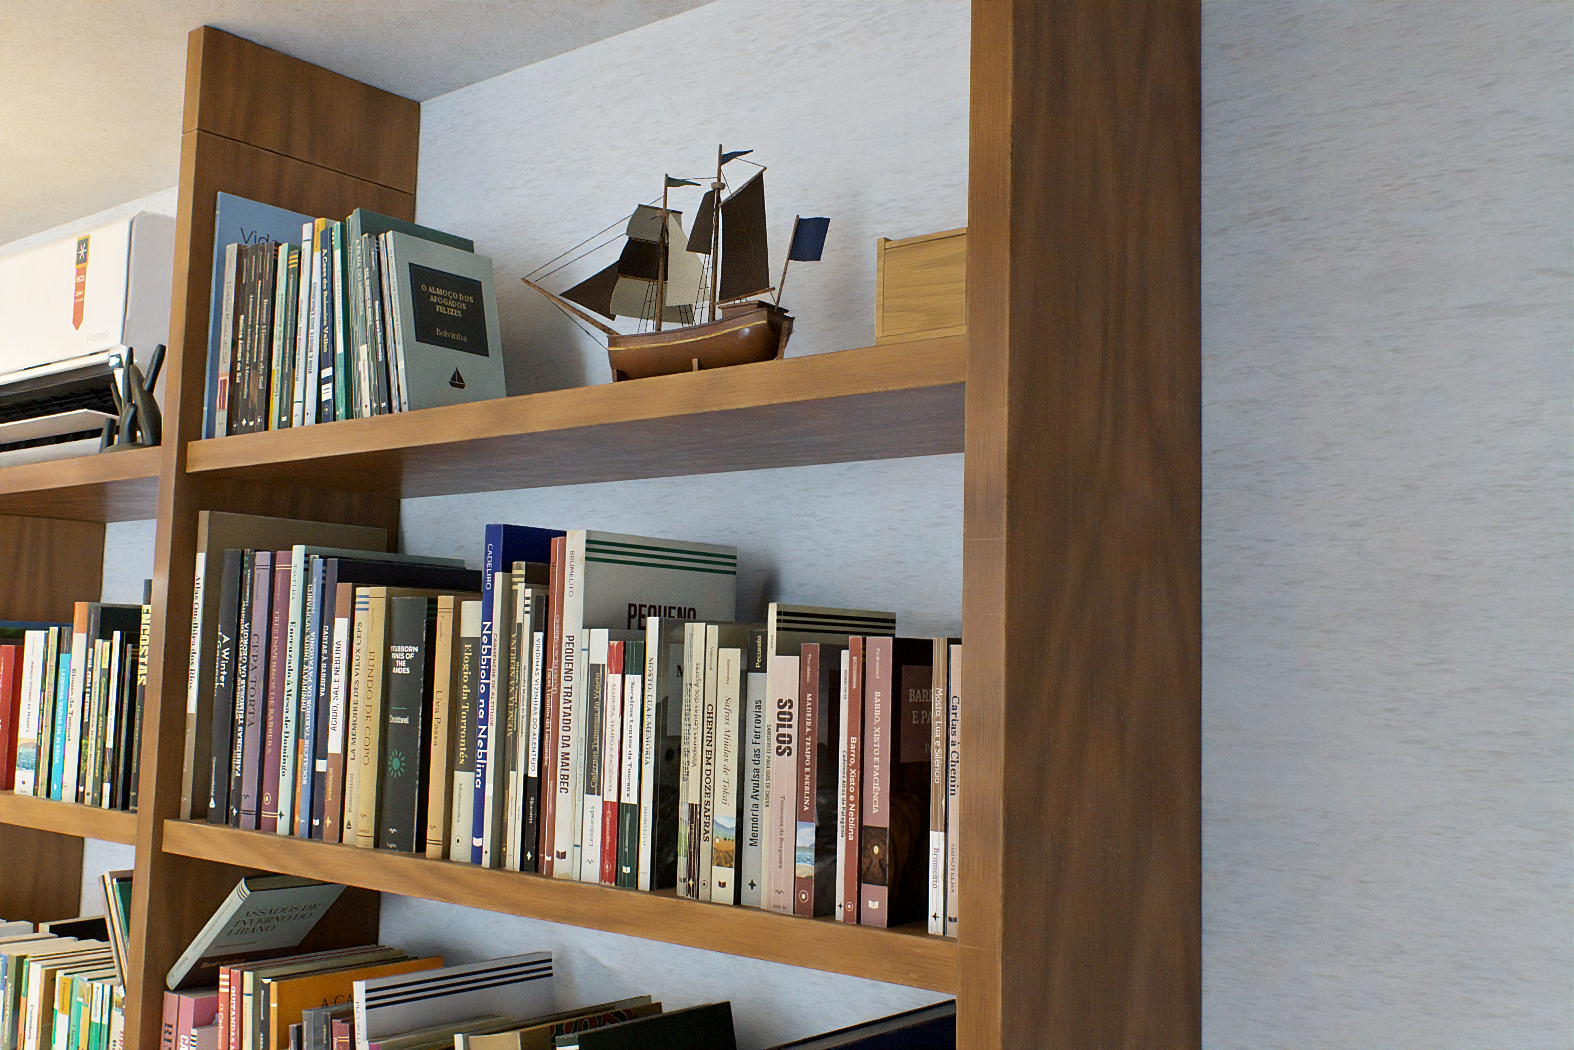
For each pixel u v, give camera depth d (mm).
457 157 1948
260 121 1824
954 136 1463
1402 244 1187
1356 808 1170
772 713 1173
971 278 1068
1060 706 1077
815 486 1532
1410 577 1160
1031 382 1065
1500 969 1096
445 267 1590
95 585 2417
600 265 1761
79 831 1810
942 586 1426
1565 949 1071
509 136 1886
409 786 1458
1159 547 1206
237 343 1716
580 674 1316
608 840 1275
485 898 1347
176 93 1999
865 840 1111
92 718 1842
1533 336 1121
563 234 1806
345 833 1512
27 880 2318
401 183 1977
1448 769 1131
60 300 2176
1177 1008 1197
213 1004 1667
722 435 1353
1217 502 1263
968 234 1073
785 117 1602
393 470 1662
